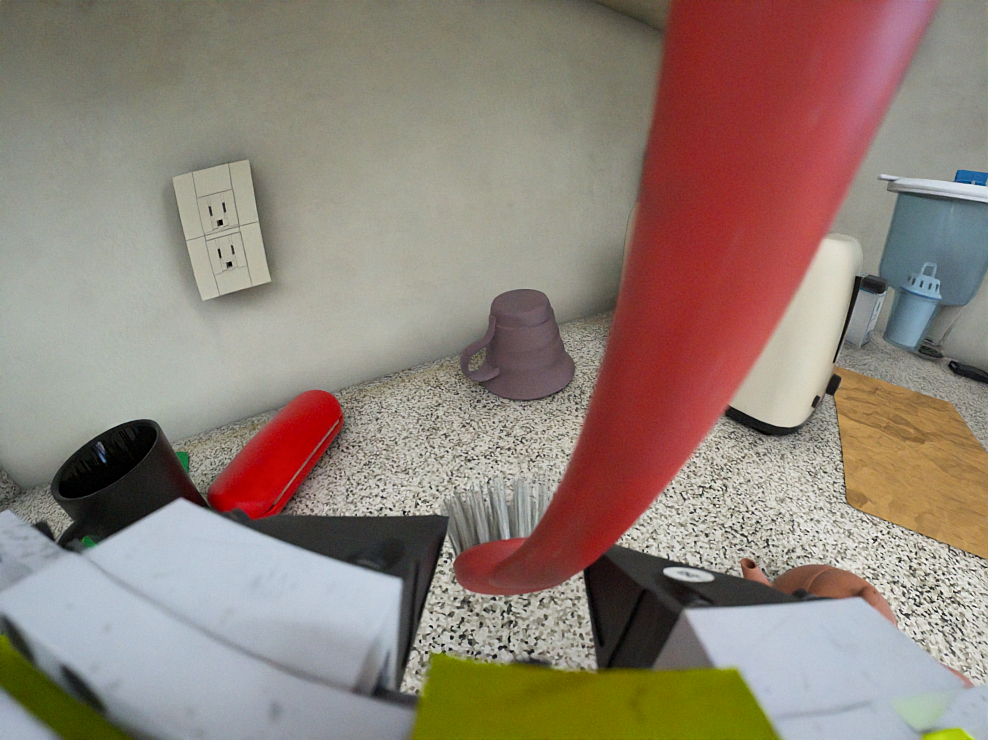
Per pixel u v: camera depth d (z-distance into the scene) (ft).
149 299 0.880
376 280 1.282
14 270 0.605
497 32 1.068
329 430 1.015
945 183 0.664
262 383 1.198
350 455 1.026
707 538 0.690
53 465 0.822
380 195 1.161
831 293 0.708
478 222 1.388
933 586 0.426
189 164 0.800
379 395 1.310
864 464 0.764
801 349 0.799
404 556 0.200
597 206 1.647
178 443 1.056
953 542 0.482
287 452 0.860
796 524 0.663
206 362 1.058
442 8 0.942
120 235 0.761
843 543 0.582
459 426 1.135
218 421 1.150
